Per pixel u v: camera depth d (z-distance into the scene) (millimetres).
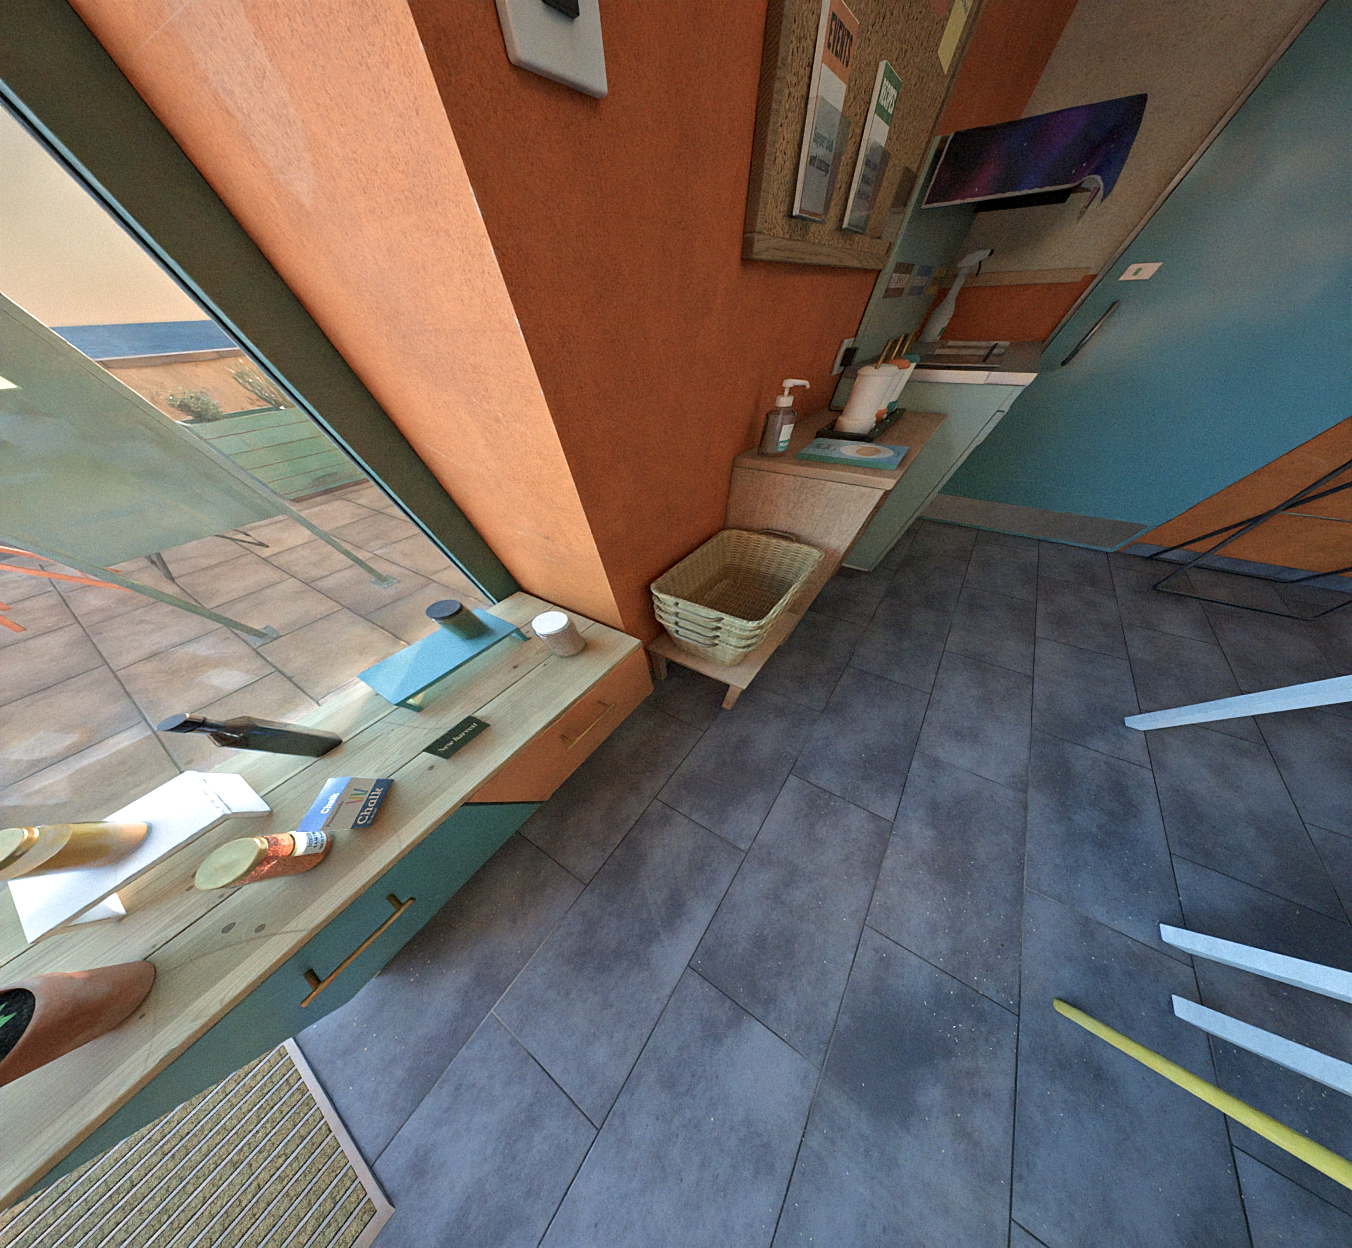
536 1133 552
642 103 264
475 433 437
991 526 1827
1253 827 826
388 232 270
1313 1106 547
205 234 325
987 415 900
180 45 231
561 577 711
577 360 338
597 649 745
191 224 317
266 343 386
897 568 1640
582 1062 602
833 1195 506
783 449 702
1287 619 1318
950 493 1791
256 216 319
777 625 1007
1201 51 803
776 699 1130
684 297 398
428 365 374
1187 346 1106
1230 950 607
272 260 356
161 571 1814
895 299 928
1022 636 1298
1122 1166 516
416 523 636
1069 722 1038
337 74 204
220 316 362
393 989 675
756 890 769
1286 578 1473
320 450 2367
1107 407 1293
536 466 432
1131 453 1362
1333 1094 555
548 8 196
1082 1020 588
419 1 170
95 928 428
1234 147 848
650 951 702
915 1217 492
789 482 719
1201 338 1083
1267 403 1122
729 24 280
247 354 397
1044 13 716
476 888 788
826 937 709
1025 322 1247
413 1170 532
